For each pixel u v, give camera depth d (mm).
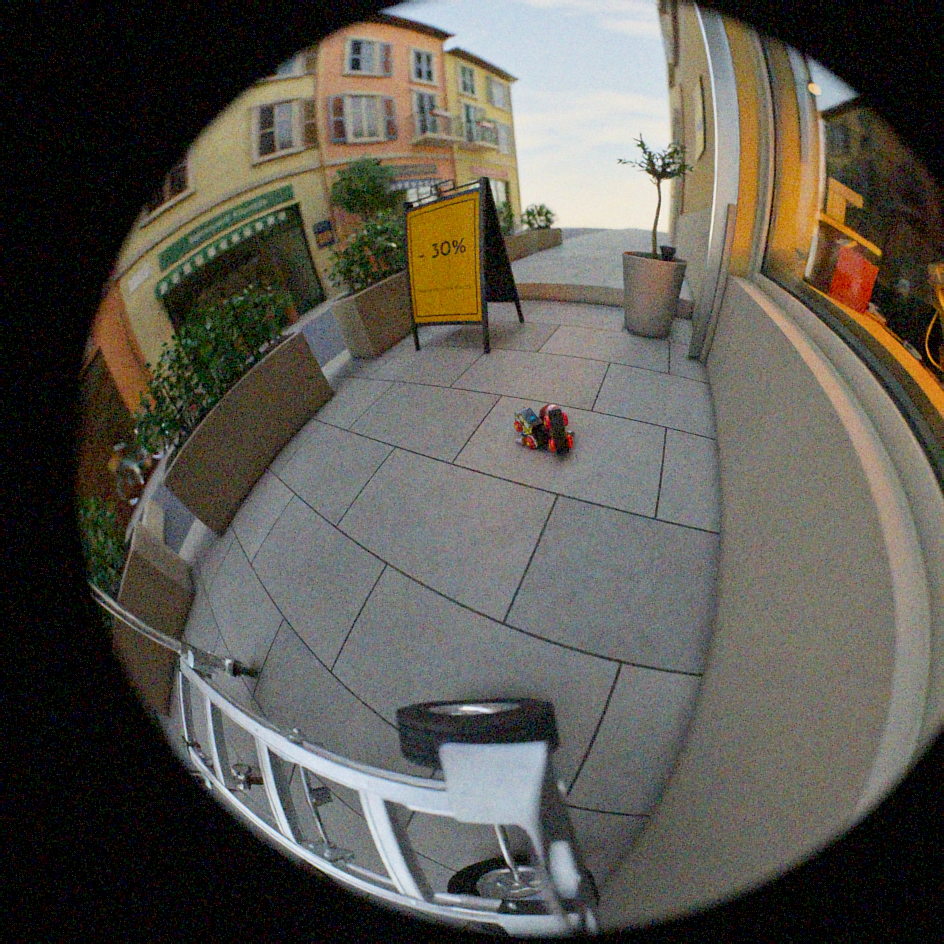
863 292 322
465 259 1002
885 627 79
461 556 620
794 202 419
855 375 258
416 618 516
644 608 515
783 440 387
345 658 429
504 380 1089
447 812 111
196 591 405
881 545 123
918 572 80
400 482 777
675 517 651
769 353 468
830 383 279
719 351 903
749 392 580
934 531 75
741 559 449
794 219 472
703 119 601
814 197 347
